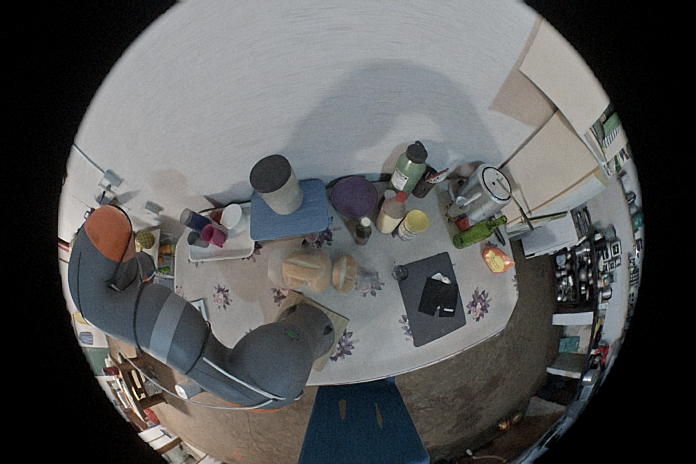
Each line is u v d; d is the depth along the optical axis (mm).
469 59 229
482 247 749
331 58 264
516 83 242
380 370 587
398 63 283
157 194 504
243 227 756
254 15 106
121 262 117
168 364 119
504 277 703
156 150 310
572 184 296
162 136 281
